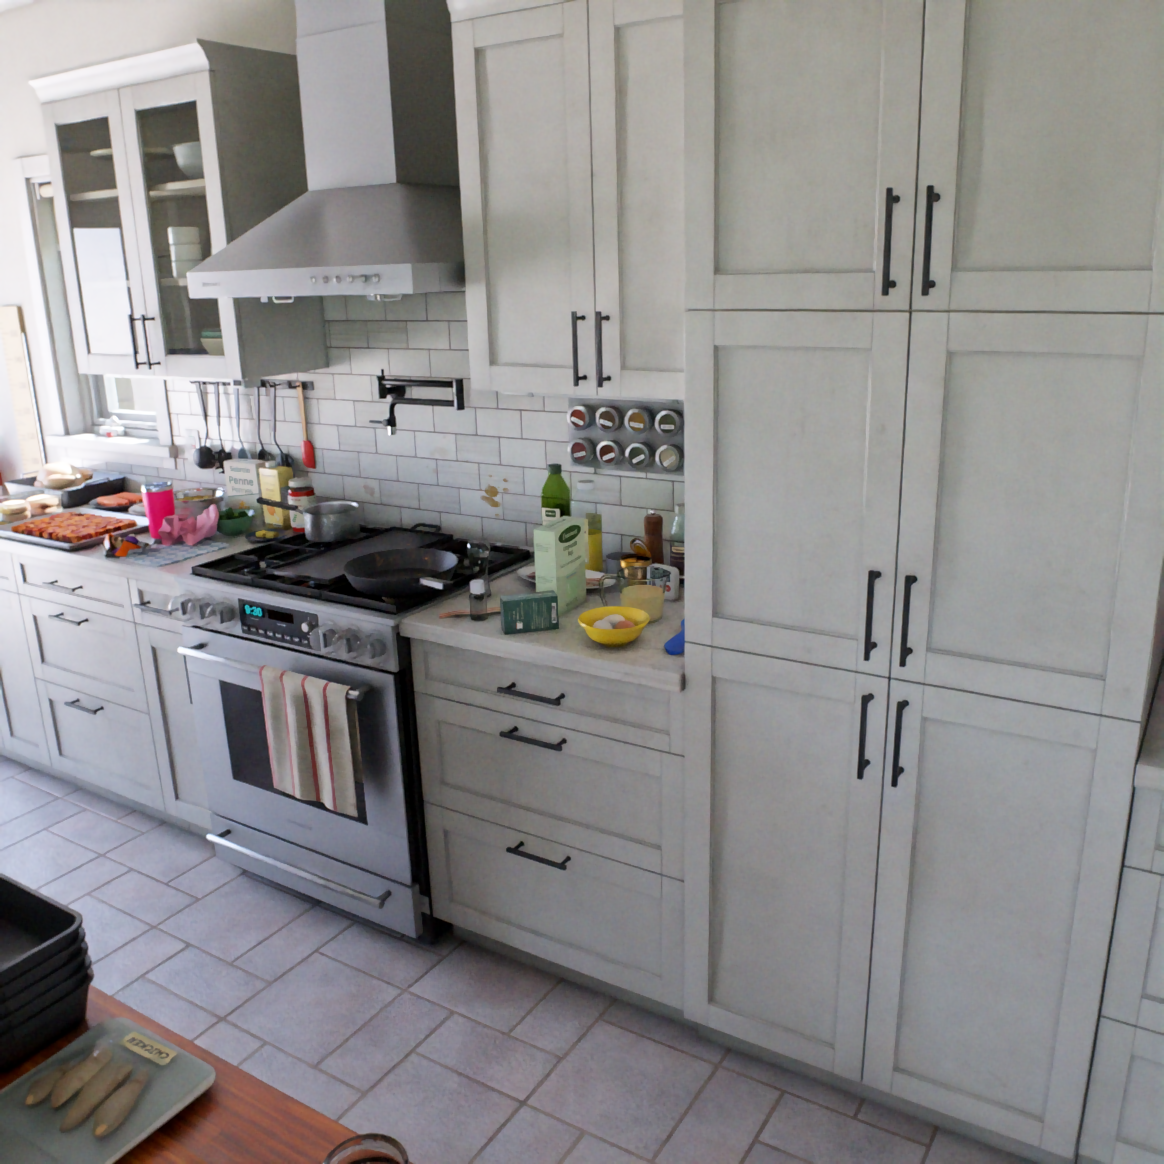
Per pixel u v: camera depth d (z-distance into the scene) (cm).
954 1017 194.5
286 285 252.0
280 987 258.7
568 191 223.0
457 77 230.0
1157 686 192.1
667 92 206.4
